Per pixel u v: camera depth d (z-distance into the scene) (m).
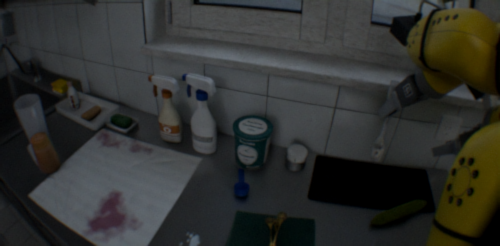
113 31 0.917
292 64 0.724
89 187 0.611
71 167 0.671
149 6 0.868
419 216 0.497
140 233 0.503
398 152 0.690
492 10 0.508
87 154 0.738
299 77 0.696
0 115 1.223
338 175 0.686
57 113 0.939
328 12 0.756
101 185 0.627
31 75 1.279
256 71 0.735
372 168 0.697
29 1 1.096
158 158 0.758
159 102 0.955
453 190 0.110
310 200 0.613
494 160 0.085
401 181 0.627
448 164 0.630
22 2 1.132
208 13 0.877
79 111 0.962
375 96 0.663
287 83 0.747
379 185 0.628
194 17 0.901
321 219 0.551
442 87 0.301
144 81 0.945
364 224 0.516
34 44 1.201
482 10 0.527
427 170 0.651
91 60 1.026
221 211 0.587
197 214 0.575
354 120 0.711
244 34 0.881
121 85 1.003
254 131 0.697
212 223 0.551
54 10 1.023
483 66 0.177
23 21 1.185
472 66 0.185
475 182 0.092
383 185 0.626
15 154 0.665
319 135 0.770
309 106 0.748
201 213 0.578
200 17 0.893
